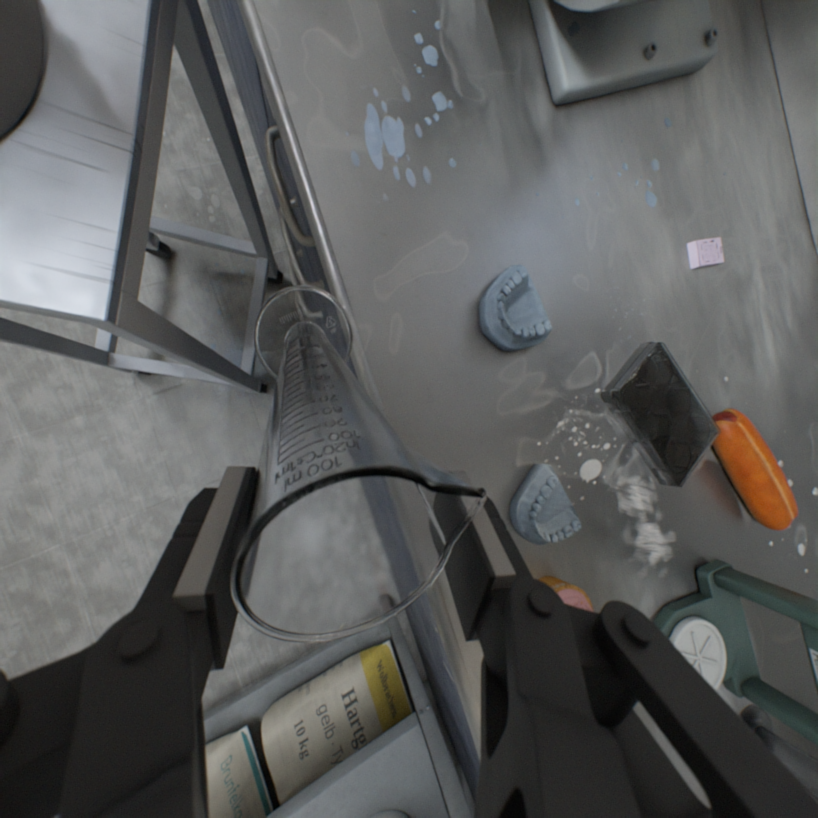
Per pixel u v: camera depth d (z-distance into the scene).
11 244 0.293
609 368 0.380
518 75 0.362
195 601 0.061
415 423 0.321
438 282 0.332
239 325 1.117
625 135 0.396
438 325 0.330
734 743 0.055
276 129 0.399
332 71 0.312
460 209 0.340
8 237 0.292
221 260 1.109
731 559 0.414
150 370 0.870
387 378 0.316
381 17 0.326
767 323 0.443
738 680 0.385
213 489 0.087
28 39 0.291
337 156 0.311
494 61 0.355
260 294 0.943
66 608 0.980
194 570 0.064
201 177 1.103
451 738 0.942
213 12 0.939
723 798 0.051
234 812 0.867
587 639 0.070
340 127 0.312
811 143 0.446
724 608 0.385
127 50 0.319
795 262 0.458
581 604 0.310
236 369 0.764
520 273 0.315
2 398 0.962
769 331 0.443
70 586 0.984
